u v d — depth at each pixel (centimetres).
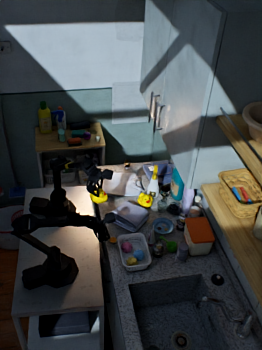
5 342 243.2
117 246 195.5
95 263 205.5
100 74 265.2
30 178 314.4
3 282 278.0
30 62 249.9
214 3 112.3
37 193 247.6
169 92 160.0
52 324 220.8
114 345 222.5
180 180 213.3
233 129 122.0
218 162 143.5
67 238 218.6
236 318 157.5
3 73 251.3
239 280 174.4
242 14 106.8
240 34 110.7
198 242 184.0
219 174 141.3
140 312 192.5
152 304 193.8
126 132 302.4
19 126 280.0
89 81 267.1
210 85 120.5
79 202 242.5
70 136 274.2
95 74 264.5
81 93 272.0
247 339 158.8
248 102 127.6
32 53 246.3
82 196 247.0
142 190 229.8
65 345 221.4
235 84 121.8
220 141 136.7
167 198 225.6
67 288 192.7
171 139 163.4
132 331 159.8
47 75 258.2
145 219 207.8
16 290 190.7
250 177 144.1
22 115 274.5
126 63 263.5
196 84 128.9
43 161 295.7
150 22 179.3
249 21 108.6
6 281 278.8
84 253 210.6
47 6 229.3
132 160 323.0
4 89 258.8
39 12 230.6
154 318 190.2
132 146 313.0
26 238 177.0
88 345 221.9
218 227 192.8
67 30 240.9
